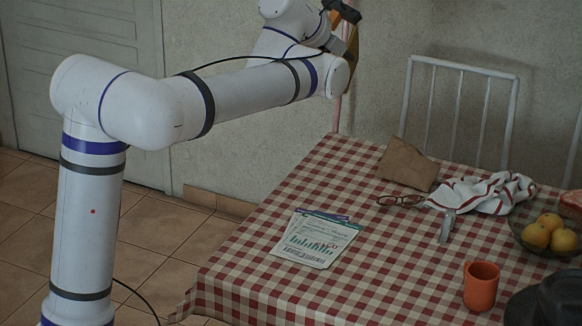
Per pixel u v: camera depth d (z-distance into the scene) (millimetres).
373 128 3463
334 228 2547
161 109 1763
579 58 2984
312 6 2341
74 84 1845
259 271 2395
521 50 3061
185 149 3927
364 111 3446
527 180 2660
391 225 2567
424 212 2620
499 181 2631
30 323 3379
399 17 3203
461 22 3110
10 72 4183
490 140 3269
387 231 2543
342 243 2490
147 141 1781
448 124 3315
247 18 3482
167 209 3997
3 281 3580
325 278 2372
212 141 3840
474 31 3104
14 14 4004
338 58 2224
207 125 1870
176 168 4000
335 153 2884
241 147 3786
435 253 2461
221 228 3883
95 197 1908
